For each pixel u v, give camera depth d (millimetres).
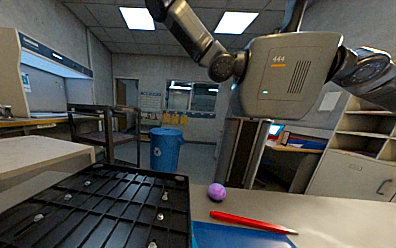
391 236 210
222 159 790
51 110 1944
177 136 1925
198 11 2067
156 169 2110
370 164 949
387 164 876
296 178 1514
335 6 1521
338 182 1115
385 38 1140
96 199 157
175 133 1920
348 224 229
